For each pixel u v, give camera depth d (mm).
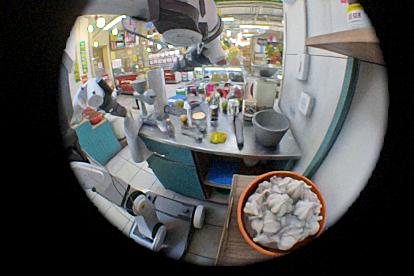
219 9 7808
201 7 159
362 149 122
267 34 5458
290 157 398
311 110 387
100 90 292
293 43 571
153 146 559
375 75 101
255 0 2145
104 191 172
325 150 241
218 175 680
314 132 354
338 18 183
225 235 174
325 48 160
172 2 112
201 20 170
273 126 529
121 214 463
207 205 770
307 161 358
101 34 2561
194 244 414
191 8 133
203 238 473
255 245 105
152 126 599
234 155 442
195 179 596
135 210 255
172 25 139
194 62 462
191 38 185
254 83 760
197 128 603
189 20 140
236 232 181
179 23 137
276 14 7494
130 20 3622
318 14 278
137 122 543
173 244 326
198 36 180
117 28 3241
